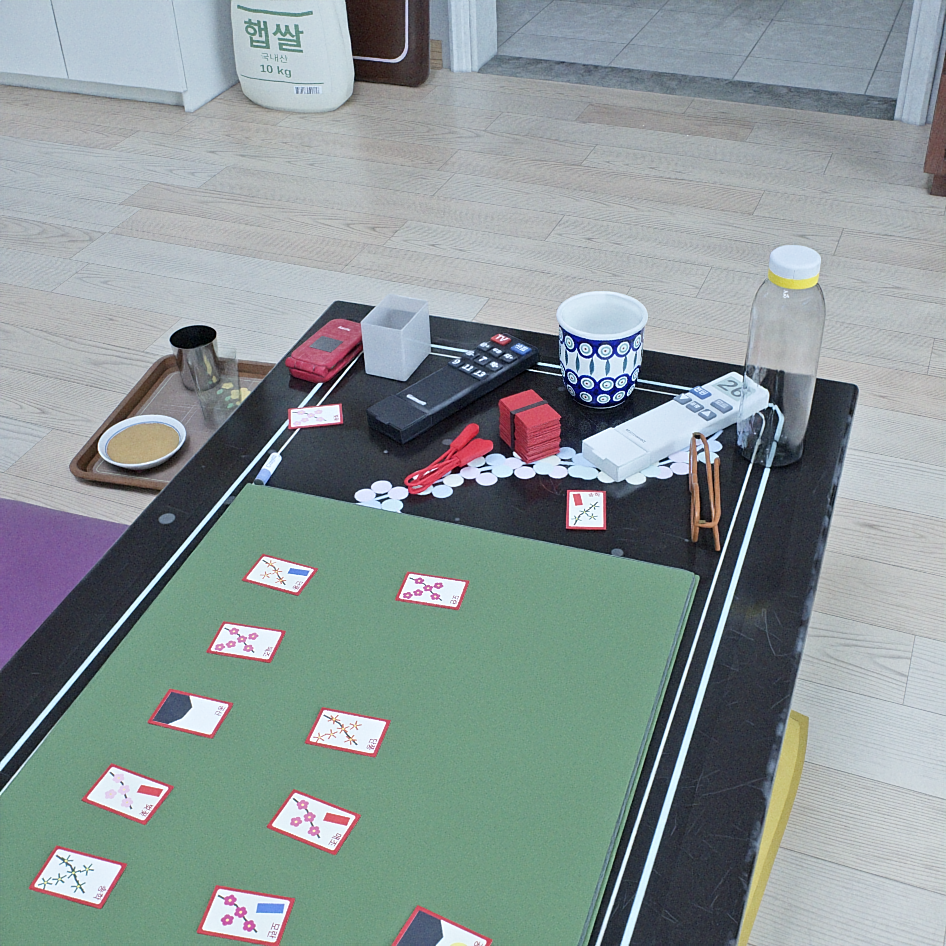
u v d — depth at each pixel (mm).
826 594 1435
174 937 762
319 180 2422
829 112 2624
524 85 2810
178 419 1762
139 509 1605
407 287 2060
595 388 1199
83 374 1876
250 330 1964
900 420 1710
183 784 858
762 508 1094
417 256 2148
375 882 790
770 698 916
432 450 1180
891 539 1509
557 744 876
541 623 975
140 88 2796
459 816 829
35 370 1890
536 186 2365
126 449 1671
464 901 777
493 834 817
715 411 1182
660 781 858
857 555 1488
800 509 1091
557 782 850
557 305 1995
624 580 1012
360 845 813
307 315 1996
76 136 2658
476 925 763
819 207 2256
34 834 827
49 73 2811
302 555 1050
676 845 815
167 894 787
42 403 1815
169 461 1681
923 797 1200
